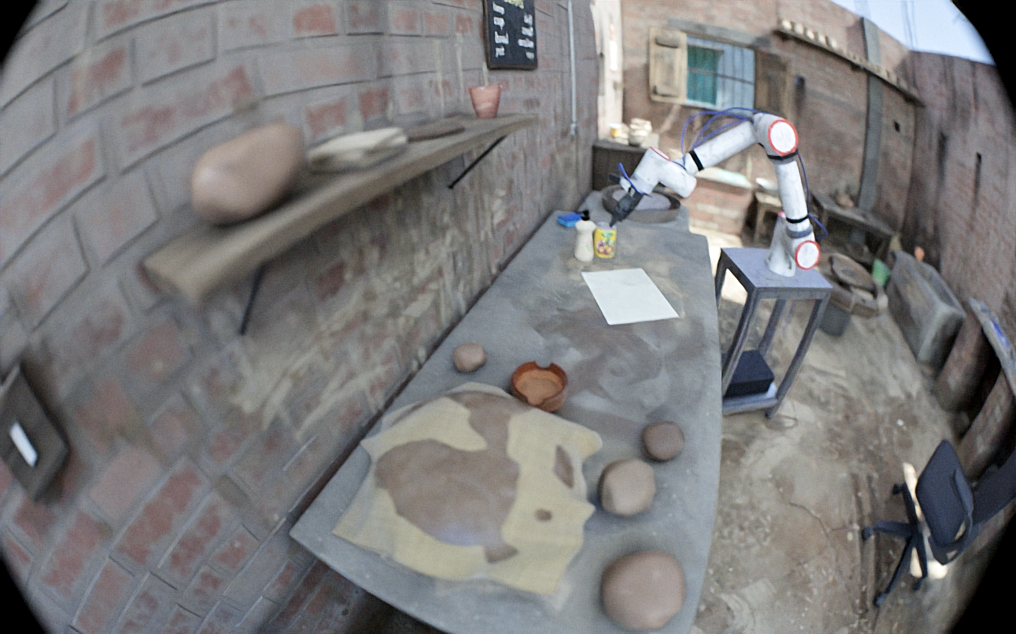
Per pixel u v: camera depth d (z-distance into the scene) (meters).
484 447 0.564
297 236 0.314
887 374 1.554
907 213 2.233
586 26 1.809
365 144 0.414
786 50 2.306
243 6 0.291
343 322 0.664
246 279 0.456
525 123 0.749
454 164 0.907
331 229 0.594
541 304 1.100
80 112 0.138
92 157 0.182
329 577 0.685
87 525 0.169
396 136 0.474
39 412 0.124
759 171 3.236
